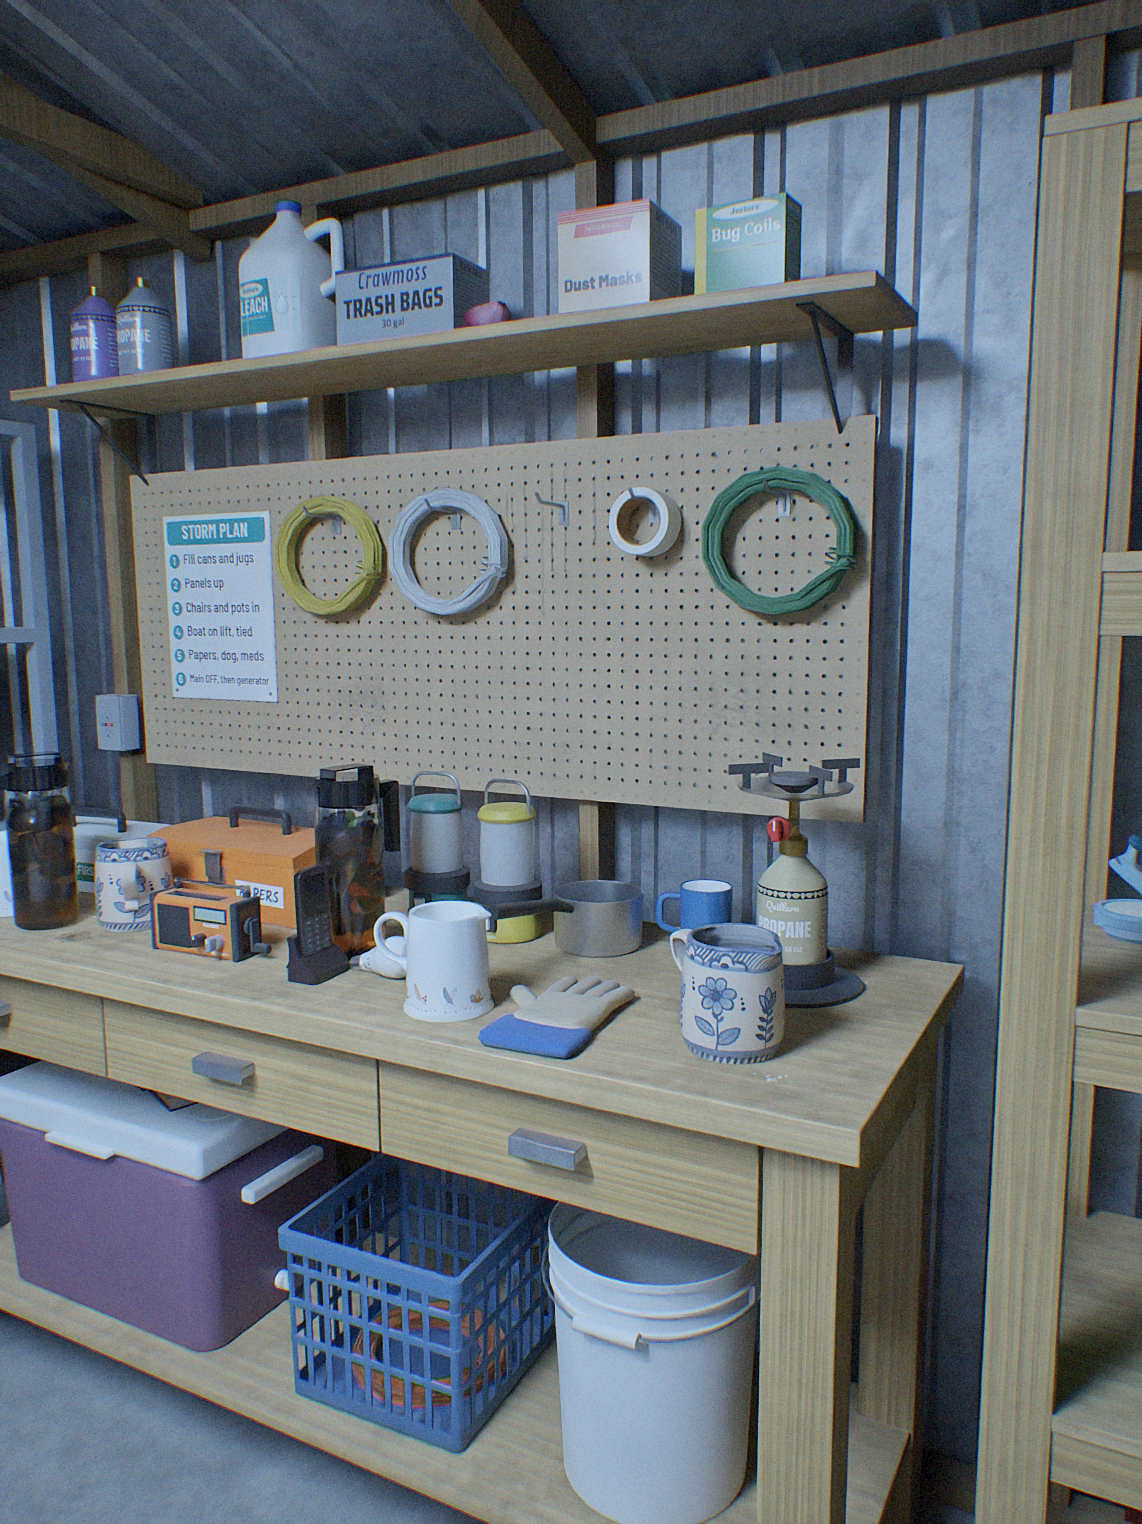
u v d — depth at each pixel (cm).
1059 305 107.2
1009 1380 122.7
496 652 195.3
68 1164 197.1
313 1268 209.6
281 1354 188.9
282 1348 190.5
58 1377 210.4
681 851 193.4
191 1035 164.9
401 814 220.6
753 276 151.5
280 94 183.7
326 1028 146.7
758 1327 199.5
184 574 226.8
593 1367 151.4
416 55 171.0
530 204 192.2
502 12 152.5
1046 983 115.7
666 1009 149.1
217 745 229.1
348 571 208.0
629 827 197.5
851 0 150.9
